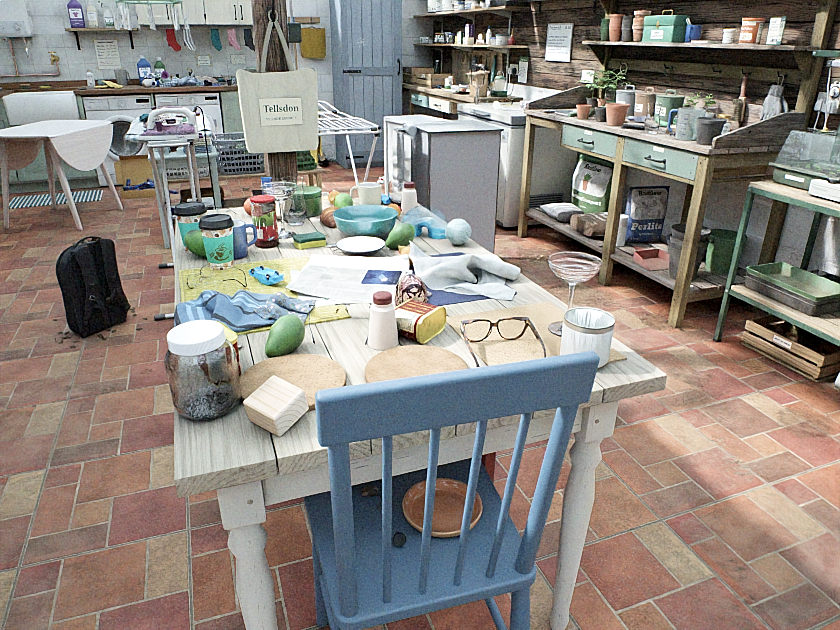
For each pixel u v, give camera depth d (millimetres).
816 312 2449
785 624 1470
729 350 2818
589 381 835
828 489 1929
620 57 4015
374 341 1180
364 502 1232
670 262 3111
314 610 1508
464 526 954
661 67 3630
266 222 1718
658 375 1103
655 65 3674
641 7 3760
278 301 1317
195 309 1285
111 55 5858
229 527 965
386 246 1745
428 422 787
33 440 2128
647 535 1749
